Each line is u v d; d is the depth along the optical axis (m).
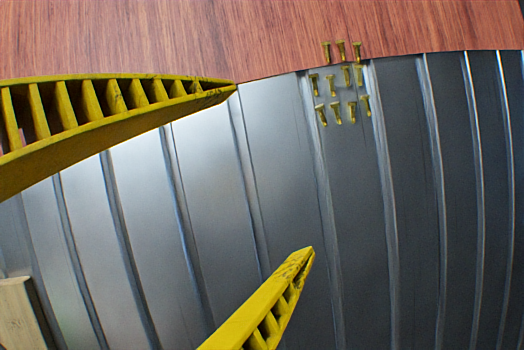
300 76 0.248
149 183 0.240
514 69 0.241
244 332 0.097
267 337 0.109
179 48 0.228
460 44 0.235
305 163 0.243
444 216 0.254
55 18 0.218
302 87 0.249
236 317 0.112
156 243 0.246
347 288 0.256
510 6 0.231
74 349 0.255
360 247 0.253
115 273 0.247
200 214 0.244
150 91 0.107
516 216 0.259
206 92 0.122
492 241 0.260
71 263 0.245
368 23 0.231
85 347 0.255
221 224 0.246
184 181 0.241
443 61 0.238
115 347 0.255
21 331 0.233
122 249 0.247
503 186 0.254
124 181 0.239
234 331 0.101
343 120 0.241
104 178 0.239
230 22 0.227
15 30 0.216
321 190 0.258
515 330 0.279
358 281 0.256
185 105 0.115
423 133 0.244
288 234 0.249
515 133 0.248
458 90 0.241
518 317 0.276
